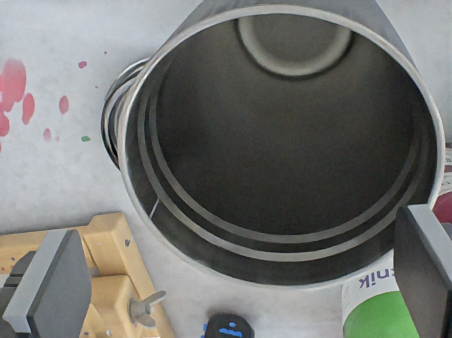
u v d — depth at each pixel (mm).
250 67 280
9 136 360
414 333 227
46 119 349
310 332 411
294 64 287
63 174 369
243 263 175
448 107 307
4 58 331
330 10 127
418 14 283
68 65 328
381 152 189
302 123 249
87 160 360
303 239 183
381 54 205
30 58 329
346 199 189
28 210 390
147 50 316
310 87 277
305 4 127
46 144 359
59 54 325
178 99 194
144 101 157
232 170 209
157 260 395
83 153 358
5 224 401
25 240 382
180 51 167
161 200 172
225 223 185
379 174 182
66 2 307
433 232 117
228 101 242
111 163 359
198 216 181
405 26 288
